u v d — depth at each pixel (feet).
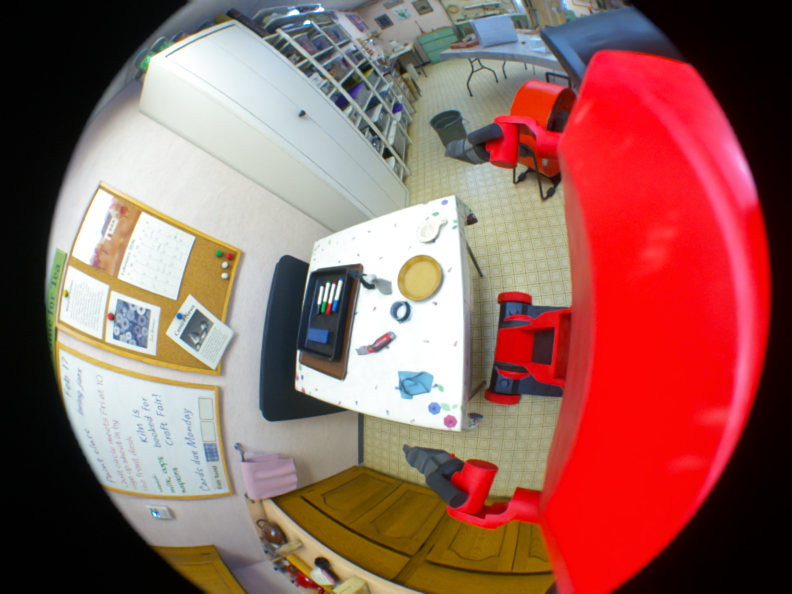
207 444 1.461
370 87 4.421
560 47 0.166
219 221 2.233
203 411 1.616
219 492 1.198
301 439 3.007
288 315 3.099
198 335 1.832
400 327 2.094
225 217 2.323
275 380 2.676
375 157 4.385
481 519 0.635
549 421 2.806
